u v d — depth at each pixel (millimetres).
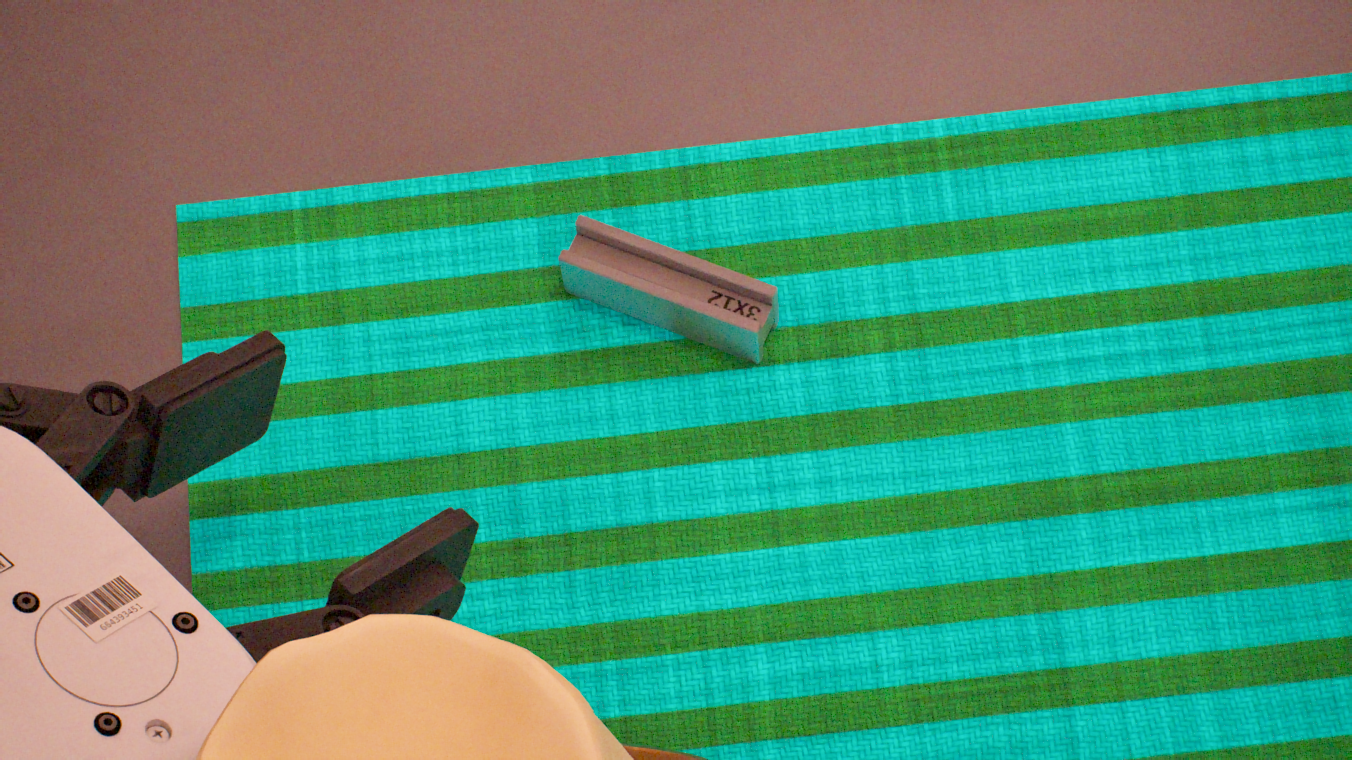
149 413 714
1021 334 810
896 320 814
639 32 851
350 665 420
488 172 836
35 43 860
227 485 806
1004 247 820
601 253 808
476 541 797
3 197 842
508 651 419
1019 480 795
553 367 814
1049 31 844
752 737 774
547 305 820
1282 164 824
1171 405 801
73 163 845
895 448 800
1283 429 797
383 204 834
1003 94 838
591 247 809
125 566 670
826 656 781
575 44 851
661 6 854
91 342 825
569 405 810
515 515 799
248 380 731
